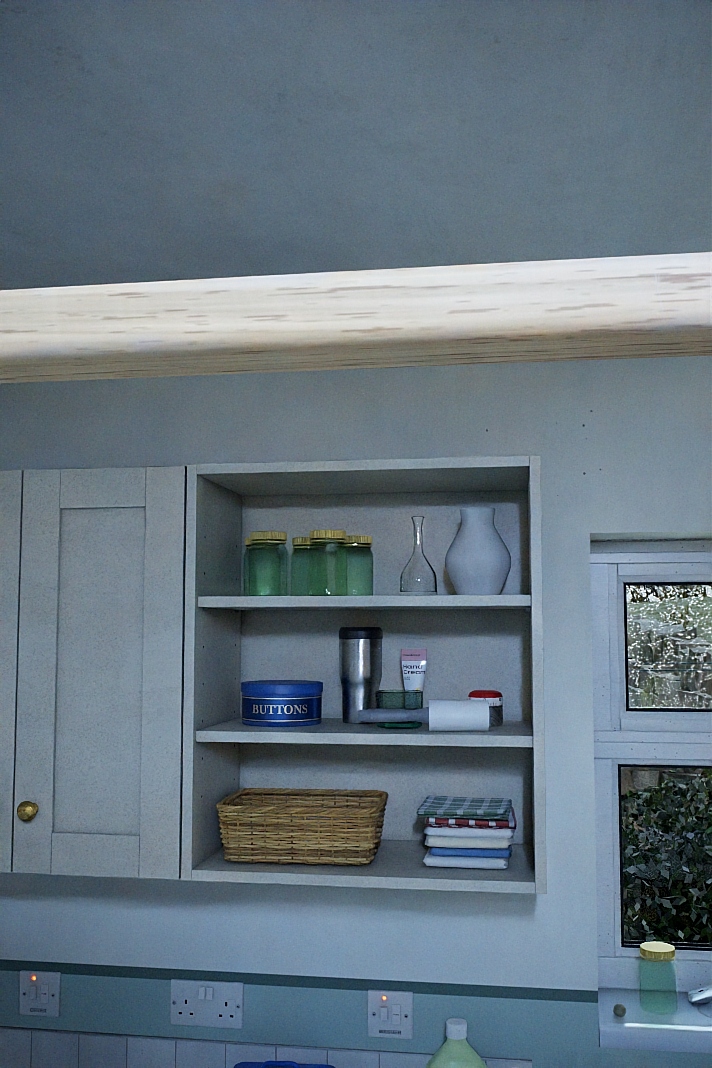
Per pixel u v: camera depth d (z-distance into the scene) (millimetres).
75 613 1766
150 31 906
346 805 1895
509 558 1806
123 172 1188
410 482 1845
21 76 980
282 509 2018
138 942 2008
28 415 2139
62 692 1757
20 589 1776
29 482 1791
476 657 1936
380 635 1874
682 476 1926
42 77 982
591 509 1947
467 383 2003
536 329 221
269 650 1998
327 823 1710
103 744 1738
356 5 869
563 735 1919
